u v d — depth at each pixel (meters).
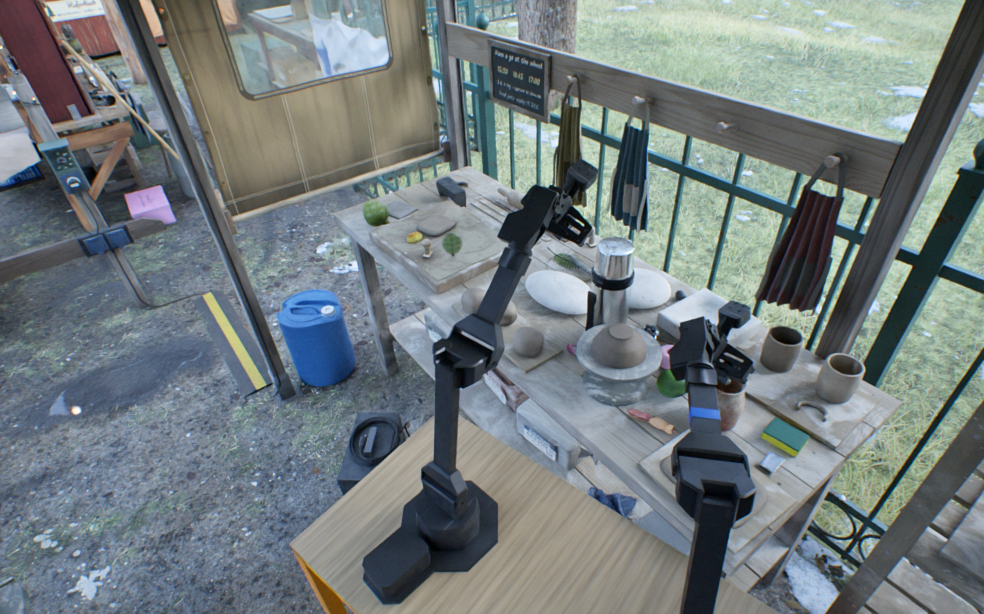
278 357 2.467
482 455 1.315
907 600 1.505
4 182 4.543
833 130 1.197
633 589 1.059
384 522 1.192
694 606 0.792
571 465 1.900
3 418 2.592
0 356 2.940
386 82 2.970
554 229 1.073
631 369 1.284
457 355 0.942
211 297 3.244
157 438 2.456
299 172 4.581
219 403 2.602
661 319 1.546
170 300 3.262
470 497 1.136
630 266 1.364
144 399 2.645
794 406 1.308
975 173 1.144
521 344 1.455
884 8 10.009
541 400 1.388
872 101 5.049
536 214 0.959
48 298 3.337
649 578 1.073
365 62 3.043
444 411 0.984
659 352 1.324
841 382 1.263
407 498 1.234
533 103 1.936
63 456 2.402
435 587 1.079
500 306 0.966
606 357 1.290
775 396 1.335
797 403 1.296
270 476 2.272
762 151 1.345
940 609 1.185
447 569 1.096
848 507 1.770
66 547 2.070
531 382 1.425
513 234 0.967
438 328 2.372
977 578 0.917
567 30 5.072
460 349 0.962
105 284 3.426
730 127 1.353
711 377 0.908
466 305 1.612
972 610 1.180
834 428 1.254
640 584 1.065
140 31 1.619
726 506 0.728
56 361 2.888
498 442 1.342
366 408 2.535
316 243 3.688
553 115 2.137
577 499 1.213
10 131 3.220
